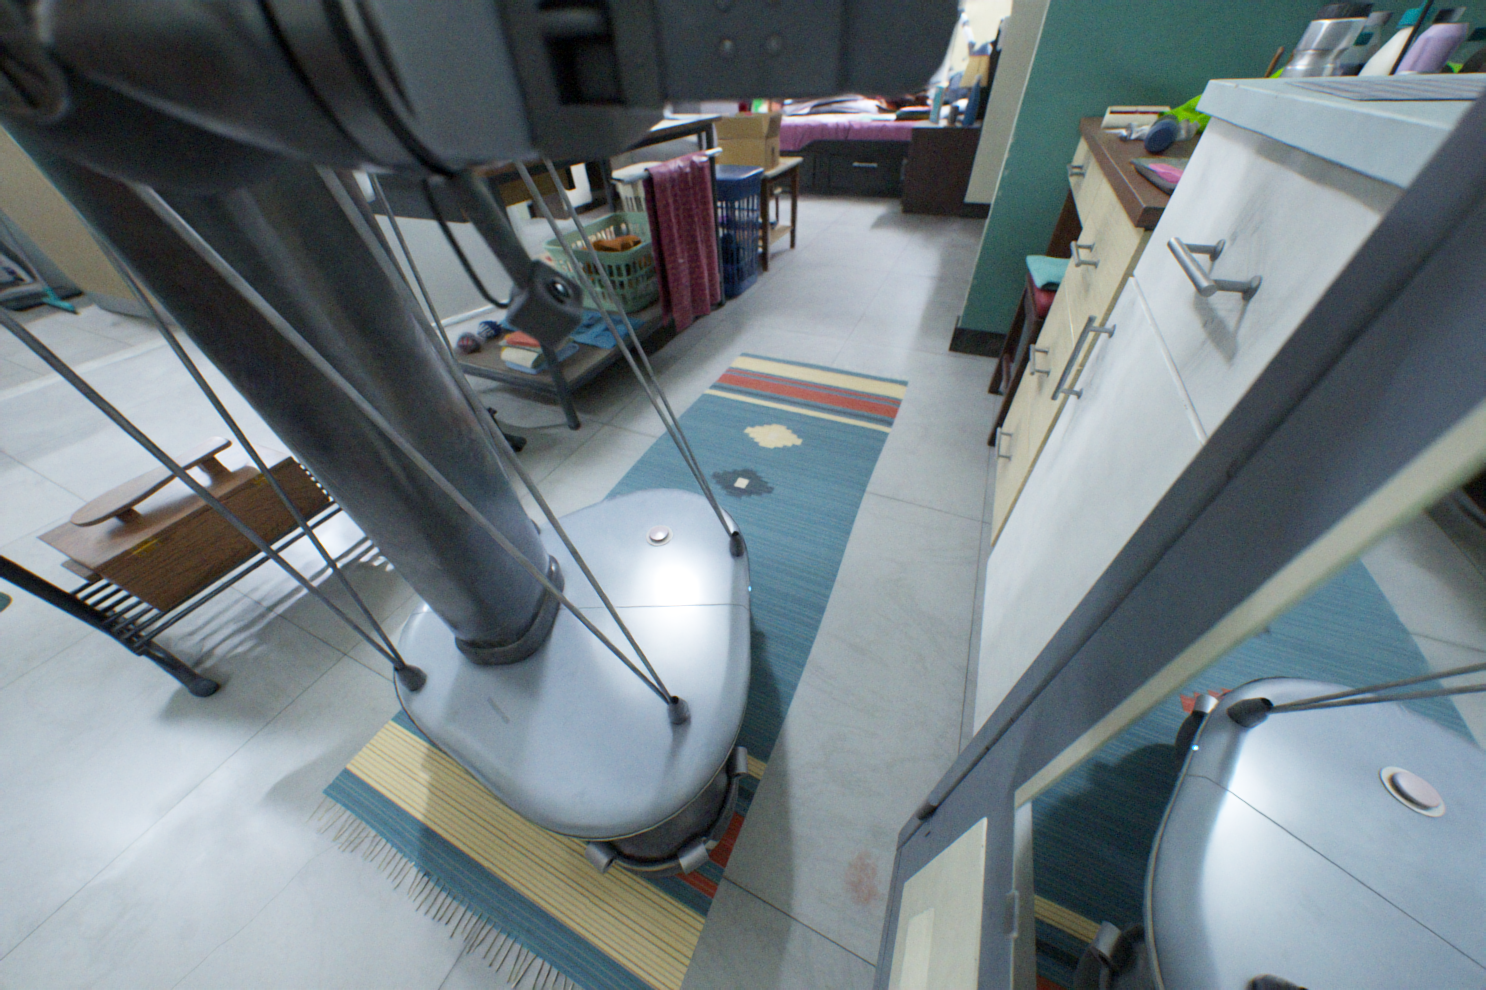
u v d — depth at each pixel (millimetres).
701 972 618
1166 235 530
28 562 1202
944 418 1530
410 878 701
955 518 1201
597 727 589
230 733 867
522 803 535
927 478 1318
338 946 649
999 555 923
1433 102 270
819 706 866
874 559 1113
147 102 118
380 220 1902
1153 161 743
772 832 727
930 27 112
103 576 814
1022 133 1388
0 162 1959
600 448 1475
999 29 3039
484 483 549
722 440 1477
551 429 1563
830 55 113
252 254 311
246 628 1033
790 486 1307
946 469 1343
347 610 1059
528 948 640
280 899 688
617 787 539
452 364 295
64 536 856
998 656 739
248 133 124
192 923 672
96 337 2285
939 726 833
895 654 935
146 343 2207
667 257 1626
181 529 885
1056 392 694
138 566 845
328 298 356
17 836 758
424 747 833
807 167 3984
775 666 922
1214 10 1116
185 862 725
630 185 2222
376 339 398
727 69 114
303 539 1228
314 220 345
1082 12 1200
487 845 724
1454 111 238
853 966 617
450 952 640
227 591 1111
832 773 784
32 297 2695
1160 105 1244
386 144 131
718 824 599
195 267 303
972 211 3298
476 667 654
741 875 690
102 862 729
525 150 116
